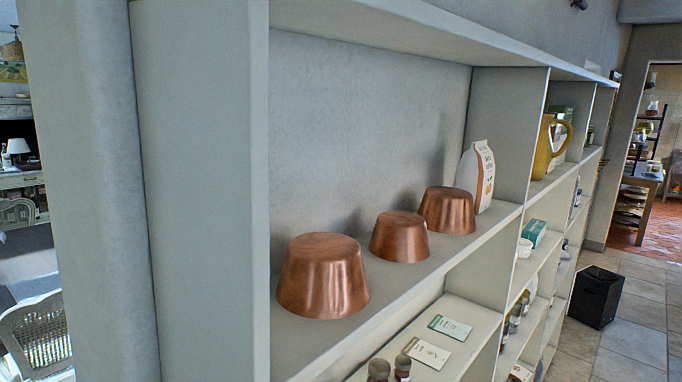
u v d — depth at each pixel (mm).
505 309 1054
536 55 740
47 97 427
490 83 975
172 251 379
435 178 961
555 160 1510
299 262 467
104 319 432
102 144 364
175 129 334
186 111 317
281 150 539
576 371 2621
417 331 962
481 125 1007
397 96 746
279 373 369
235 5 253
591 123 2285
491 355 1101
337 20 398
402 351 881
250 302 304
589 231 4688
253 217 284
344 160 656
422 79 809
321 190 625
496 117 979
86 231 419
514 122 954
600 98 2235
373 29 448
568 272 2505
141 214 404
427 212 776
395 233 618
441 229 753
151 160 375
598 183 4543
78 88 358
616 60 3550
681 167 6821
